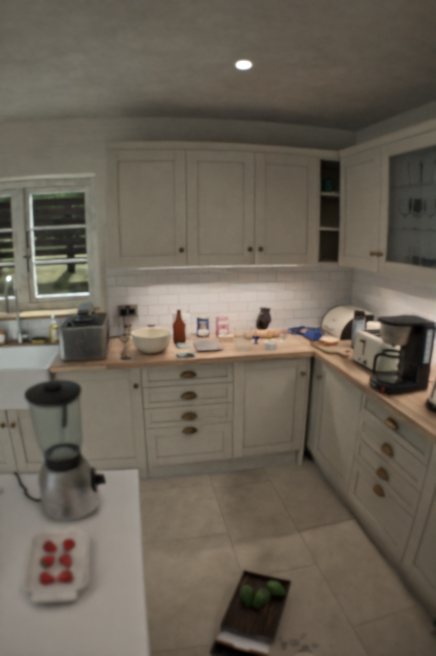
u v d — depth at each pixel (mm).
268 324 2931
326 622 1492
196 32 1384
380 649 1316
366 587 1667
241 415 2591
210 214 2515
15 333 2759
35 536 883
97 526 976
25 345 2694
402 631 1387
